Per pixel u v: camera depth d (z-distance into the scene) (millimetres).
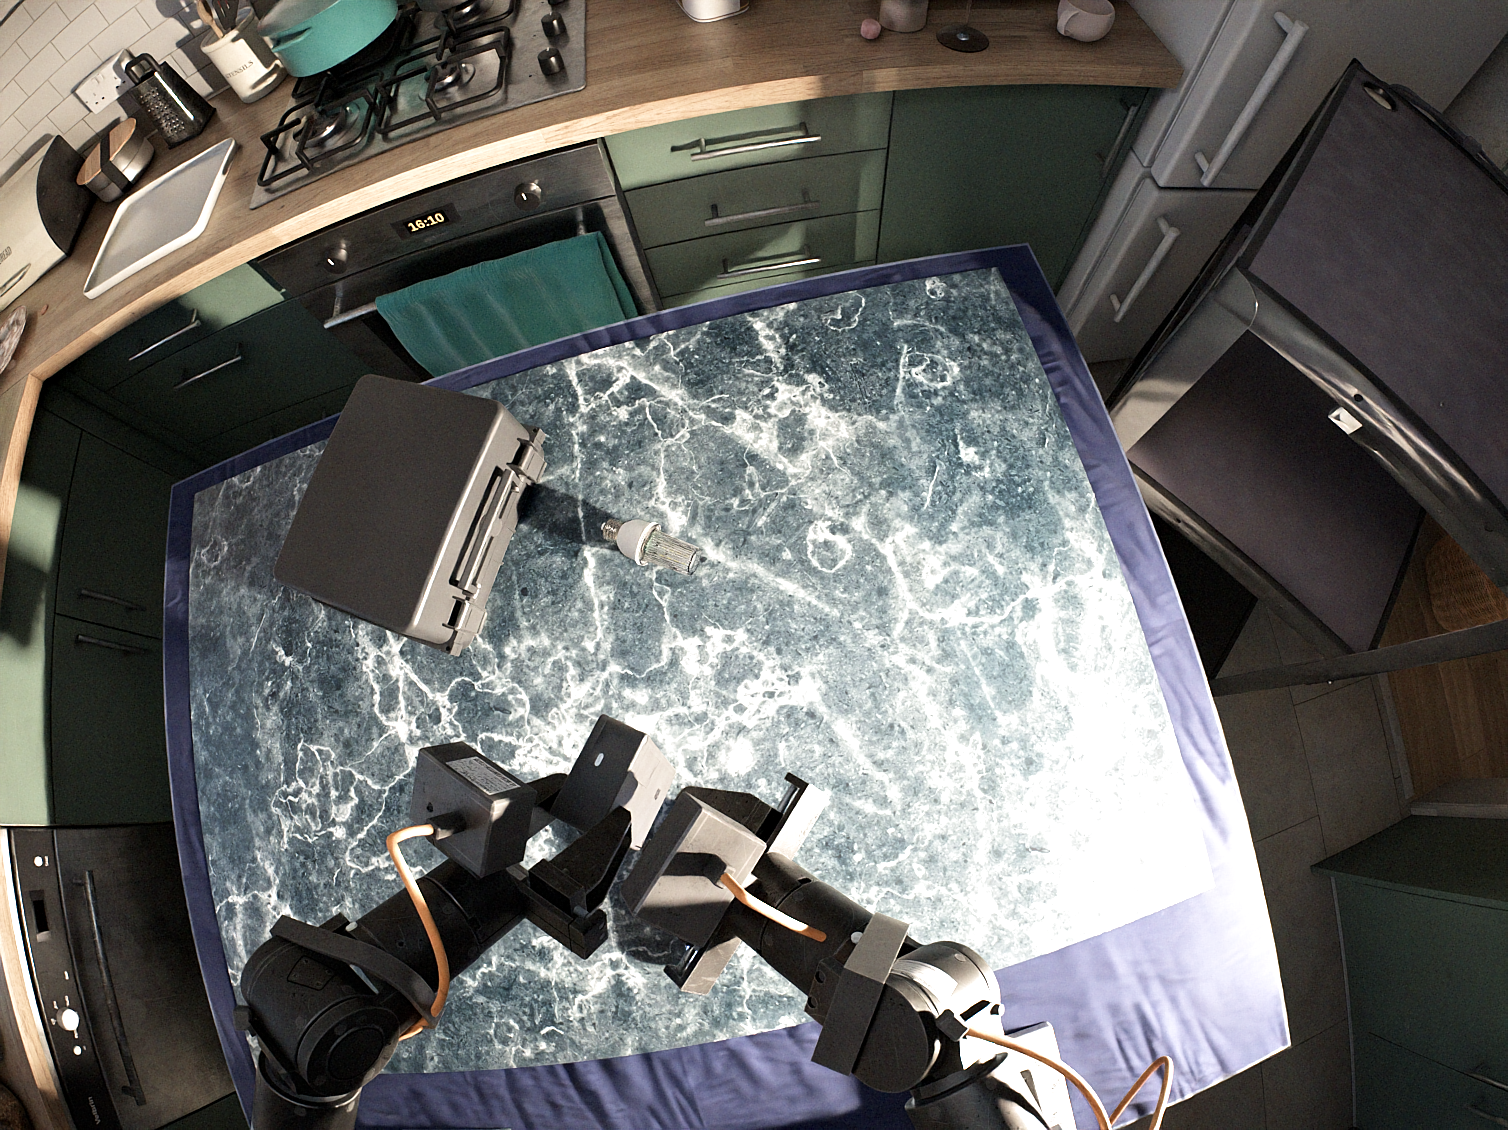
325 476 599
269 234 729
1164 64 800
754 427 745
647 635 686
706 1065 578
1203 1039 578
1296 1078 1217
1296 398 920
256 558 705
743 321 781
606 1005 591
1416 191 572
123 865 794
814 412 750
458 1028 578
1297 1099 1201
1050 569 706
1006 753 658
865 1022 265
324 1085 211
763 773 653
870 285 797
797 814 388
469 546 624
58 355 695
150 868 858
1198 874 625
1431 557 1519
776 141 868
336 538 582
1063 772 653
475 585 633
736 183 978
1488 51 598
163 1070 690
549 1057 574
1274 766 1422
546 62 747
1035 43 798
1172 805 643
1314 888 1344
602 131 778
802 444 740
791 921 294
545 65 751
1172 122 915
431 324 968
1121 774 652
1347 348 504
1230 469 886
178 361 909
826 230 1132
